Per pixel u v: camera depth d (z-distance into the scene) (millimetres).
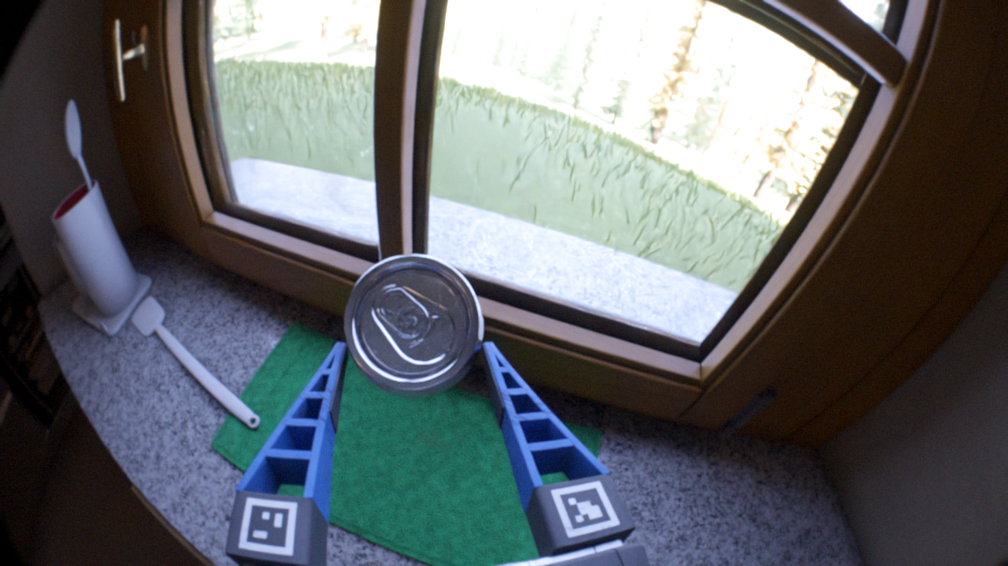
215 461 249
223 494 231
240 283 412
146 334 300
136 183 345
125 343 280
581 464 120
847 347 269
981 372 162
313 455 95
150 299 333
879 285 216
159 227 410
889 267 198
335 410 123
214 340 341
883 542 247
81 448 537
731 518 324
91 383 214
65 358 201
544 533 94
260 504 72
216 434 265
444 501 295
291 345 368
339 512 261
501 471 329
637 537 302
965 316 188
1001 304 136
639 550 81
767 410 361
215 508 217
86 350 235
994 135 76
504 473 328
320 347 377
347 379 359
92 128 219
